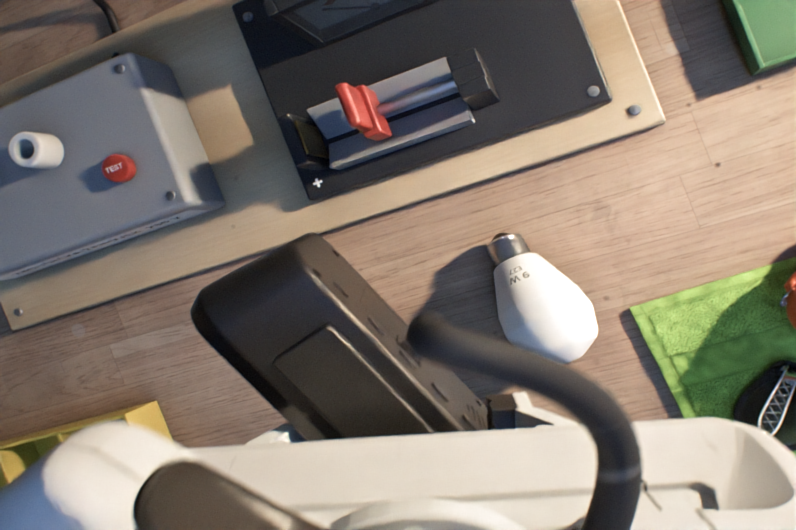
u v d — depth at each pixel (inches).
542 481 6.81
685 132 17.02
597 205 17.76
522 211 18.27
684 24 16.75
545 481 6.81
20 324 22.39
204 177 19.22
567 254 18.10
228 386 21.19
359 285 10.54
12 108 19.17
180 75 19.88
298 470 7.33
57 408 22.98
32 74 21.18
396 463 7.35
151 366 21.83
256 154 19.55
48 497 2.91
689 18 16.71
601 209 17.75
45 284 21.95
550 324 16.09
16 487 3.06
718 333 17.18
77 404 22.74
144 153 18.25
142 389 22.02
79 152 18.77
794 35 16.07
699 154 17.00
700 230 17.19
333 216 19.17
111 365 22.22
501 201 18.39
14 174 19.41
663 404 17.90
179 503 3.23
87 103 18.53
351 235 19.59
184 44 19.74
